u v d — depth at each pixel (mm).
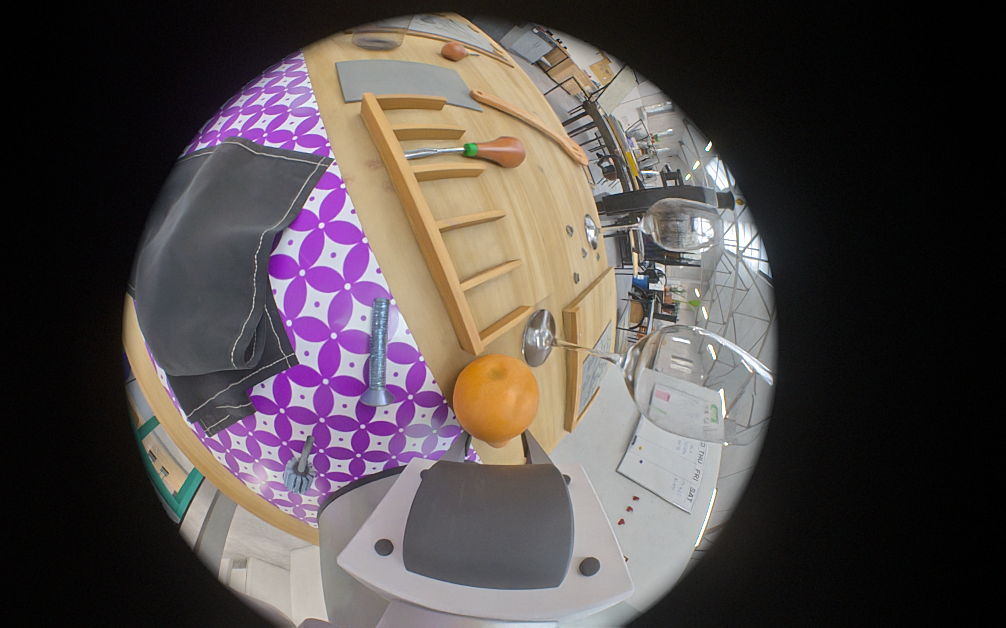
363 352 109
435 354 136
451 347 141
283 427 88
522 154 95
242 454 68
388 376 121
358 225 89
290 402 89
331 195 74
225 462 56
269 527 607
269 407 81
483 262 131
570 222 189
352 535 75
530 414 101
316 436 102
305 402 95
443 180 100
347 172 74
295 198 62
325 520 92
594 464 1004
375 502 104
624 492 659
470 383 112
